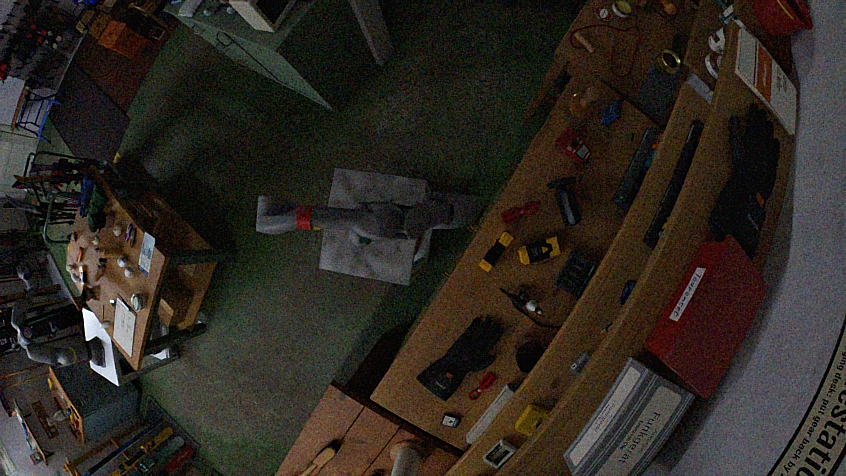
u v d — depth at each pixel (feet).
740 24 1.891
